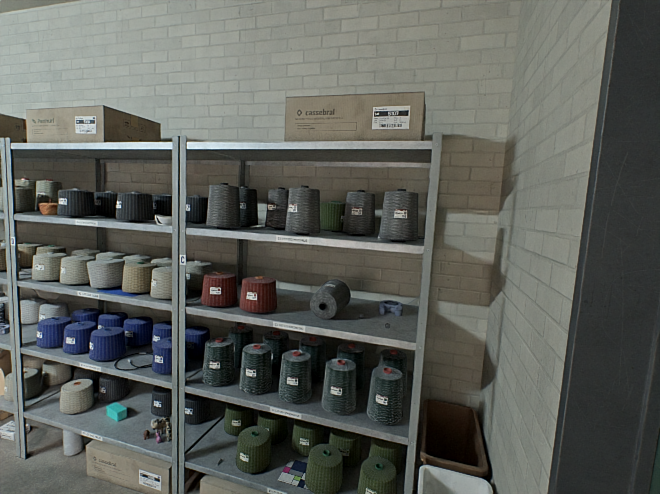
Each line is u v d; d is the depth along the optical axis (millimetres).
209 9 2238
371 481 1581
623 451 746
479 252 1899
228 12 2202
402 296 2043
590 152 781
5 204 2058
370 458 1713
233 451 1934
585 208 753
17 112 2816
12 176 2055
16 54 2762
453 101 1869
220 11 2217
